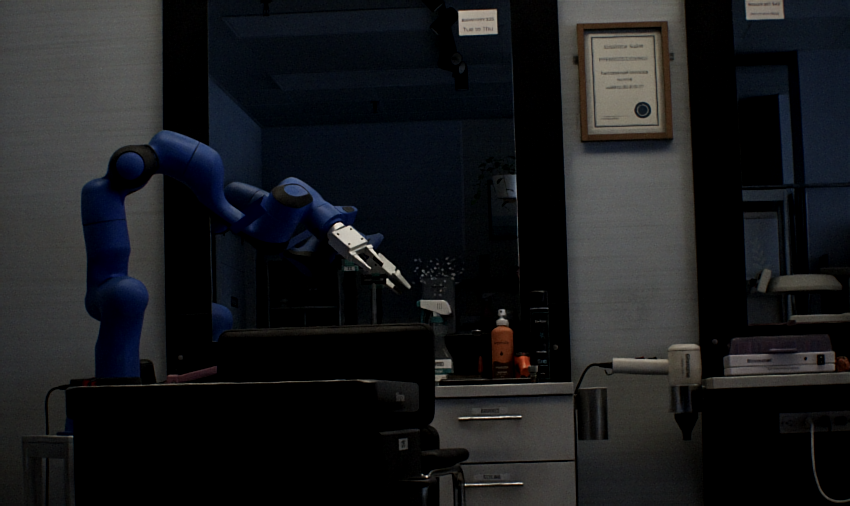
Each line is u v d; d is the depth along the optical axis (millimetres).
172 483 2135
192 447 2135
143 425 2145
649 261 4940
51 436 4288
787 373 4635
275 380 3645
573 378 4931
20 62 5109
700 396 4751
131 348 4412
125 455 2146
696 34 4948
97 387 2143
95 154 5073
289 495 2114
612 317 4936
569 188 4970
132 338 4408
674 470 4893
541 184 4948
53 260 5059
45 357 5040
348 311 4594
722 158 4918
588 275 4949
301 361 3642
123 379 4392
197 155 4448
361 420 2109
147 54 5083
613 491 4901
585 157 4973
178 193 5019
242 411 2114
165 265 5006
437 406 4599
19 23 5119
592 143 4975
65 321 5044
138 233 5047
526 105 4967
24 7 5121
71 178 5073
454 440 4590
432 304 4833
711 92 4933
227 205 4538
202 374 4713
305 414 2107
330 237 4524
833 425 4643
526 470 4571
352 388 2098
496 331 4821
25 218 5074
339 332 3645
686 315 4922
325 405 2101
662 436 4902
